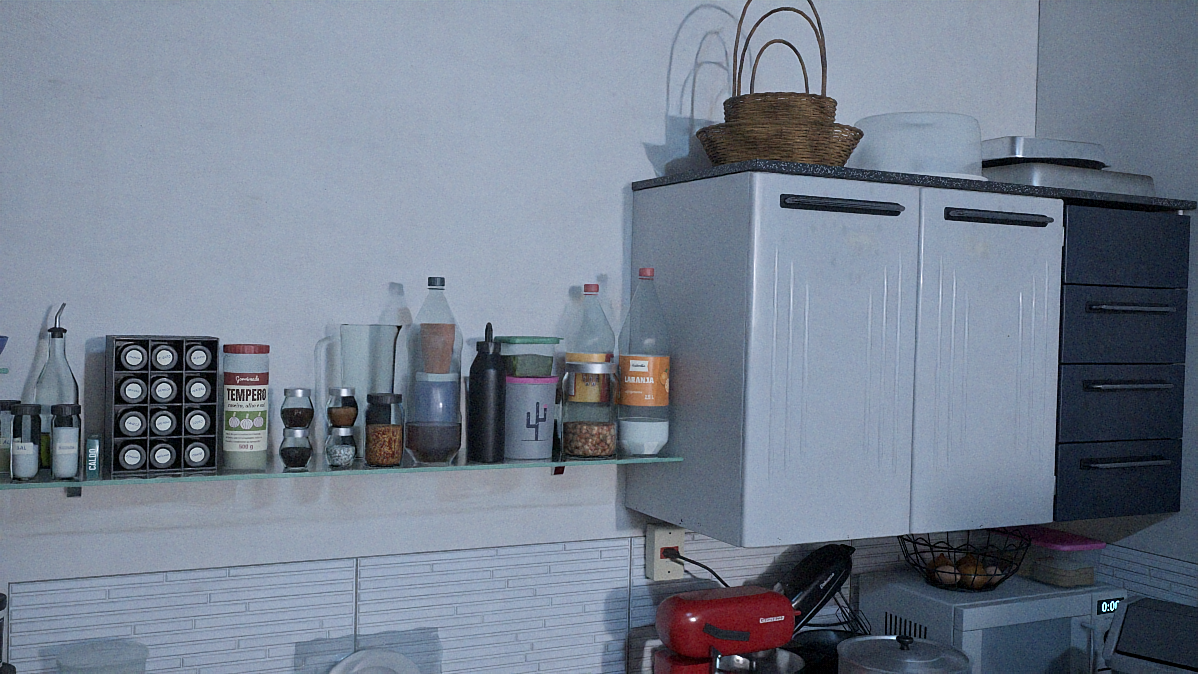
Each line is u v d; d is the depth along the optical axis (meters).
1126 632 2.131
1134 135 2.700
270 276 2.126
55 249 1.965
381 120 2.210
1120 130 2.735
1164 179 2.626
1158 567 2.617
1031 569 2.711
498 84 2.313
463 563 2.302
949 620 2.439
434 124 2.257
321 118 2.159
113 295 2.008
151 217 2.032
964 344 2.267
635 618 2.484
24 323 1.948
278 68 2.121
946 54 2.831
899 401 2.200
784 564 2.654
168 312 2.049
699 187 2.209
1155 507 2.530
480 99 2.297
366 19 2.191
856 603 2.751
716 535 2.138
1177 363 2.578
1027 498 2.357
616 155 2.436
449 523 2.295
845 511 2.150
